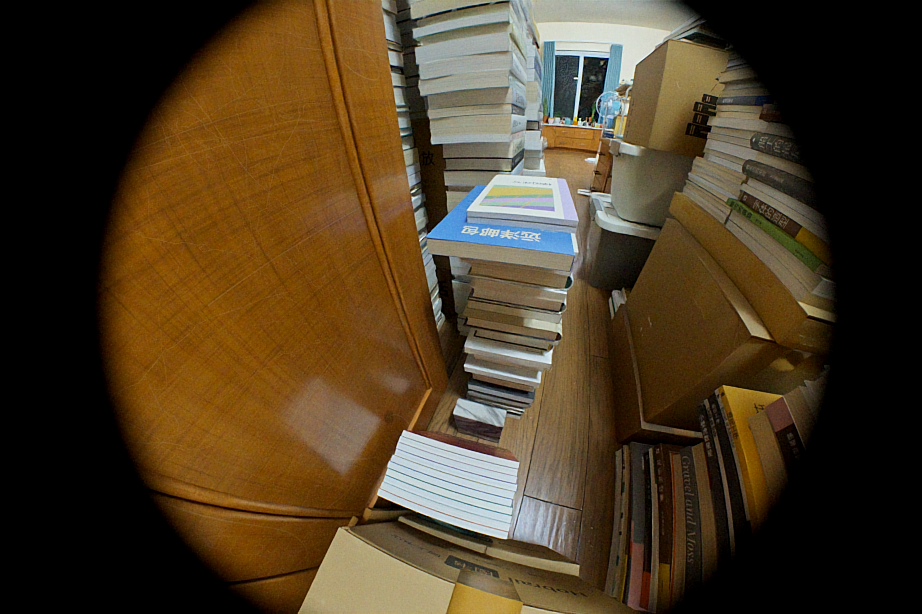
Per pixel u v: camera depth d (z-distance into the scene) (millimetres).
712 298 263
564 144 4190
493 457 270
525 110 422
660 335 396
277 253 122
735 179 253
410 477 254
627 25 2521
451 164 388
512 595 106
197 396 85
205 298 87
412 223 251
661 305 414
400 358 301
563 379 586
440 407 552
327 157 138
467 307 323
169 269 68
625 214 651
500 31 214
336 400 195
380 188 188
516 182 312
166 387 70
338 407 199
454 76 266
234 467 103
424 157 455
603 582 254
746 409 178
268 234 114
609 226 649
